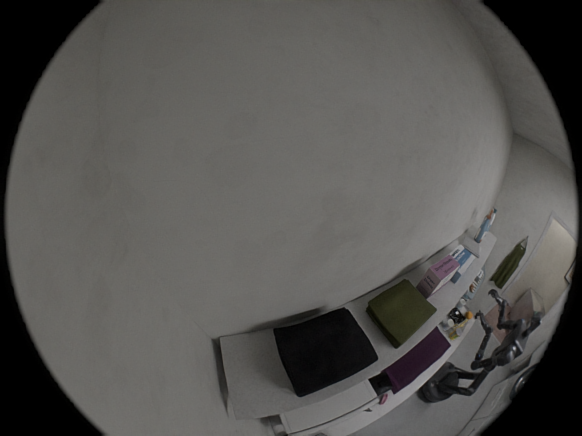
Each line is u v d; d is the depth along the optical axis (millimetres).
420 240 499
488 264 1388
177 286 268
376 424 725
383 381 568
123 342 98
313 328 379
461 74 206
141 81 106
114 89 92
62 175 57
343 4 109
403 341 339
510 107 369
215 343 422
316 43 145
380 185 299
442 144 305
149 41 79
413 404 792
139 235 197
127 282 151
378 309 446
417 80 202
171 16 70
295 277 353
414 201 367
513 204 958
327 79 177
